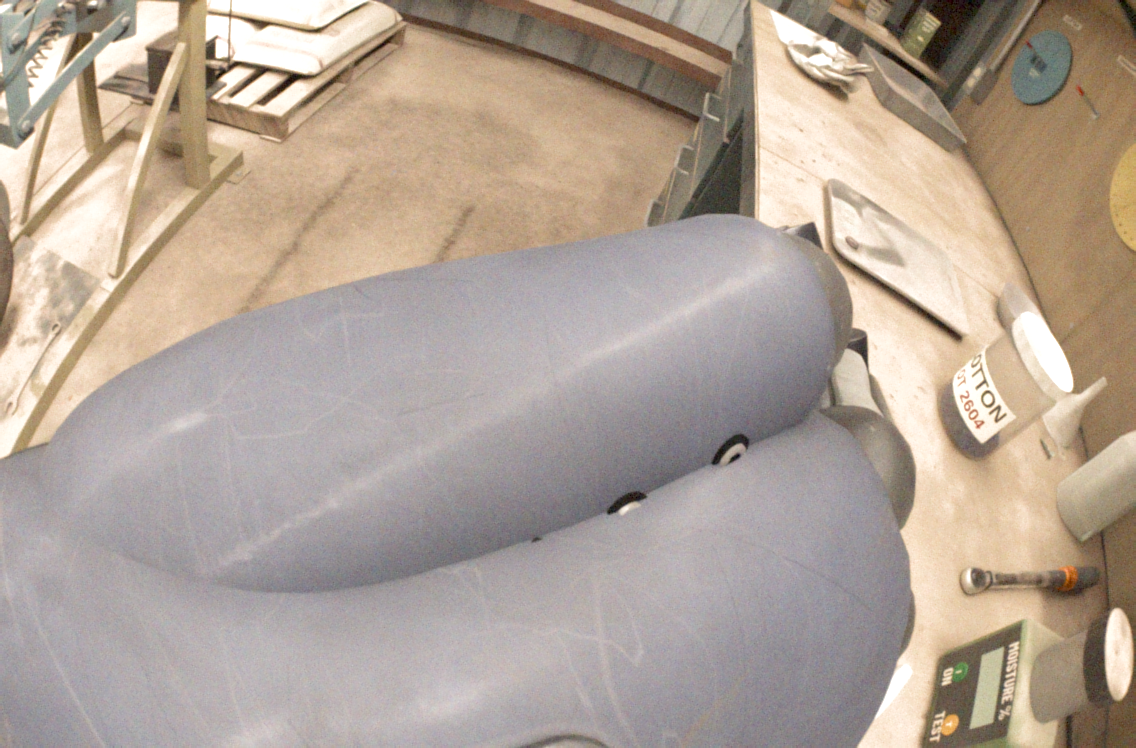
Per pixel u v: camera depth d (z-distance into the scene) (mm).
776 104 817
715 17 2128
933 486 470
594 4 2202
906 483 52
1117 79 617
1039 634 290
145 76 1278
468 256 1674
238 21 1675
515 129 2100
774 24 1149
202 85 1174
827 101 928
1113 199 647
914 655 366
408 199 1729
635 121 2404
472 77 2242
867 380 85
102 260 1250
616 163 2165
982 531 463
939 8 1599
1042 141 889
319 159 1716
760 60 929
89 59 790
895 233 672
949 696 327
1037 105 909
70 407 1020
